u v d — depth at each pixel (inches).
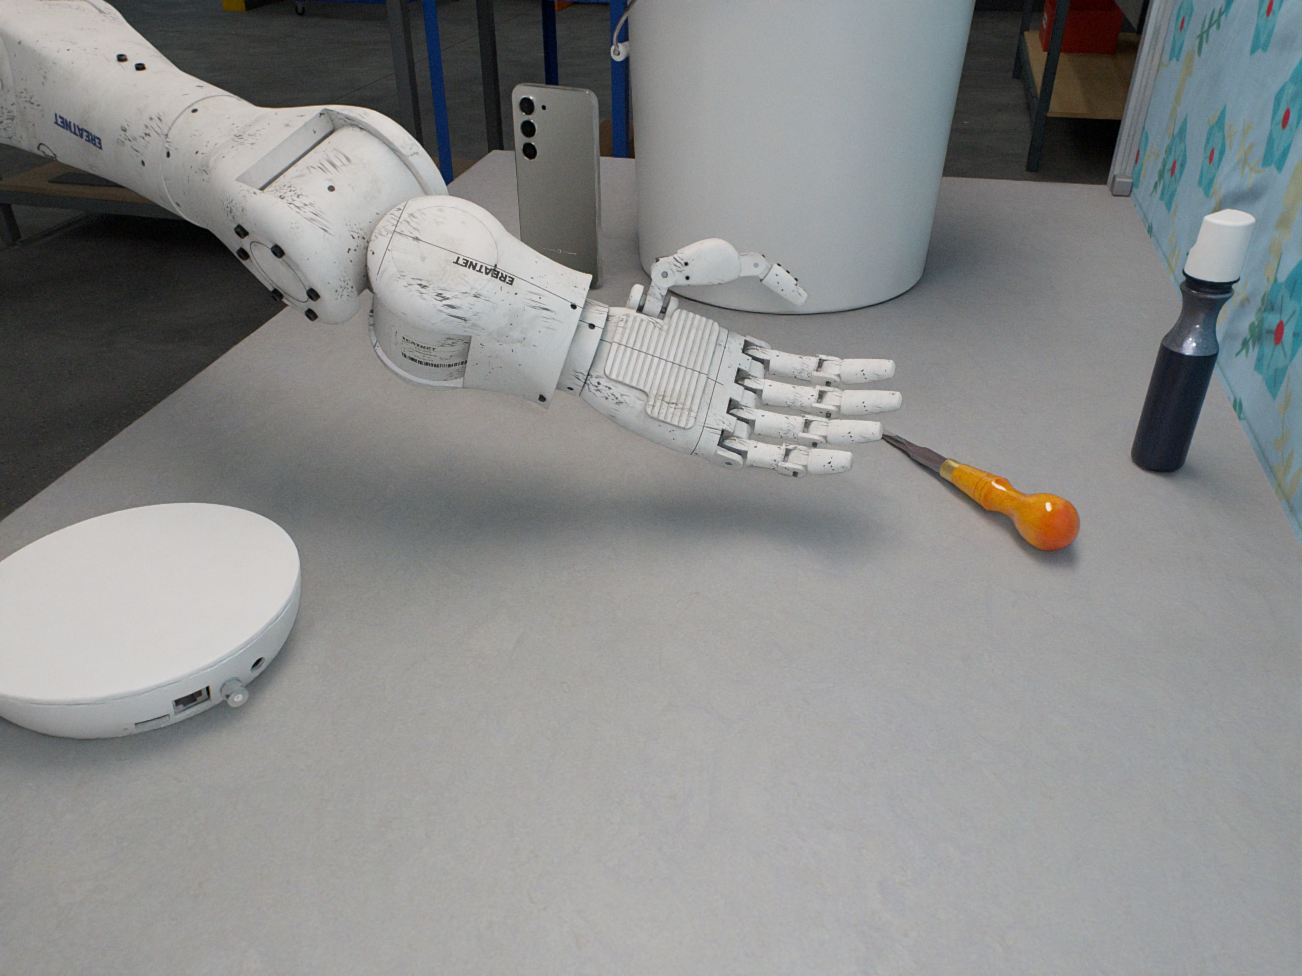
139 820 17.80
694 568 23.63
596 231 36.27
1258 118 30.92
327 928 16.07
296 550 21.90
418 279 21.72
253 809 17.97
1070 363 32.35
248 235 22.65
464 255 22.12
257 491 26.35
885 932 15.99
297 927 16.09
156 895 16.58
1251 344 29.09
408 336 22.79
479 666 20.94
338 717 19.77
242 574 21.20
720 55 31.58
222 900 16.49
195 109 24.66
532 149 35.70
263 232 22.01
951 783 18.42
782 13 30.37
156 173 24.92
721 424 23.94
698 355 24.11
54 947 15.85
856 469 27.18
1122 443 28.27
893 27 30.88
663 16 32.33
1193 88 38.27
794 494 26.19
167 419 29.46
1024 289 37.34
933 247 40.96
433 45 105.87
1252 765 18.79
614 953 15.69
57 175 131.97
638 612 22.34
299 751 19.07
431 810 17.93
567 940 15.88
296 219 21.81
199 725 19.62
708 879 16.77
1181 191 38.06
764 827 17.62
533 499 26.02
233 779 18.53
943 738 19.30
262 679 20.65
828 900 16.45
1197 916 16.25
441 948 15.77
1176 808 17.98
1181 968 15.53
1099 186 47.39
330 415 29.66
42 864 17.09
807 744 19.18
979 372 31.86
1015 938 15.91
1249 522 25.14
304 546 24.37
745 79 31.62
